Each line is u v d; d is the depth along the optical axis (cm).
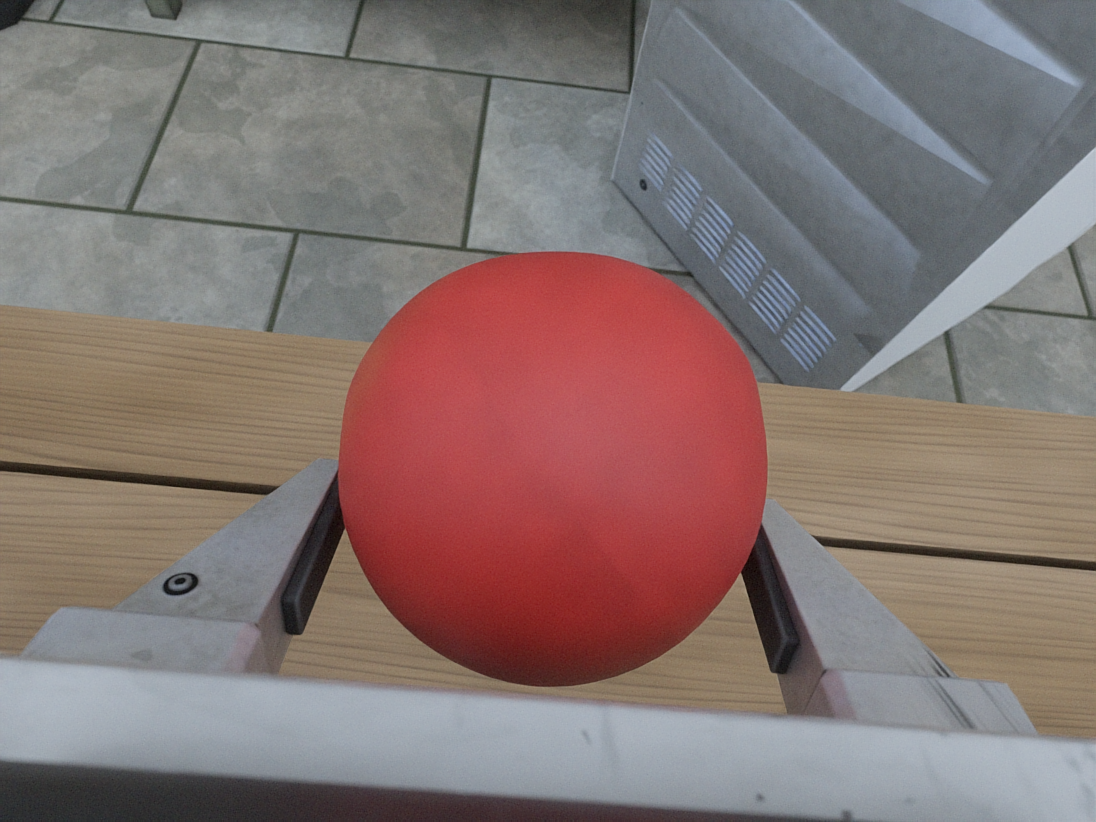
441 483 7.4
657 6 100.5
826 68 81.3
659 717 5.1
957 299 96.5
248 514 9.0
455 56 147.4
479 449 7.2
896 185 80.8
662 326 7.8
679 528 7.5
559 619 7.5
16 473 30.6
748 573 9.8
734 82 94.8
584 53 151.2
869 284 91.3
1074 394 124.9
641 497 7.3
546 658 7.9
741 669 29.8
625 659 8.2
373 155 134.3
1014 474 34.9
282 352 34.2
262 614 7.6
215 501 30.9
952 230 77.4
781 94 88.8
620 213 133.5
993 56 65.2
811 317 104.3
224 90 138.0
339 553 30.4
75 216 122.7
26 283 116.3
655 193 124.3
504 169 135.6
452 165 135.0
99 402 32.3
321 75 142.0
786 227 99.5
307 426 32.7
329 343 34.7
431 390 7.5
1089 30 57.9
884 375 123.3
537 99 144.3
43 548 29.4
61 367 32.9
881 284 89.6
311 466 10.1
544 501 7.1
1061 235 105.0
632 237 131.3
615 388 7.4
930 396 122.3
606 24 155.8
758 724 5.1
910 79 73.2
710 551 7.8
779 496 33.3
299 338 34.6
